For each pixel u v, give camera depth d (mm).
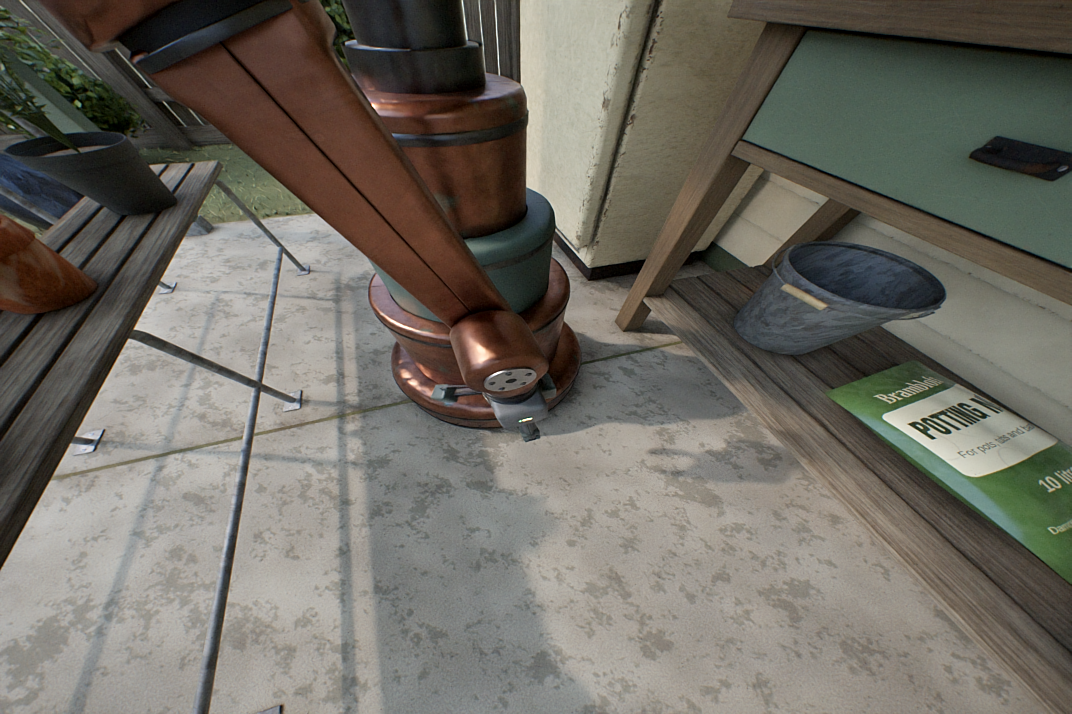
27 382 419
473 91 281
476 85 286
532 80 931
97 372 437
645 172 852
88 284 528
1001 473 497
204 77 106
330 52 112
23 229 453
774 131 459
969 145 308
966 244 330
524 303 502
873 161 374
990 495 493
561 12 700
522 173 361
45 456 359
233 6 92
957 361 764
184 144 2082
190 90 108
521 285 454
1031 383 667
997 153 294
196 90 108
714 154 551
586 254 1145
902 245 785
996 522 488
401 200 163
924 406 580
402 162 148
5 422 383
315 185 145
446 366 582
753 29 617
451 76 266
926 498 559
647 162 825
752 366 746
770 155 474
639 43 589
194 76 106
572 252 1319
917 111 331
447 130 270
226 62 105
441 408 700
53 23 1541
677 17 568
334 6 1382
